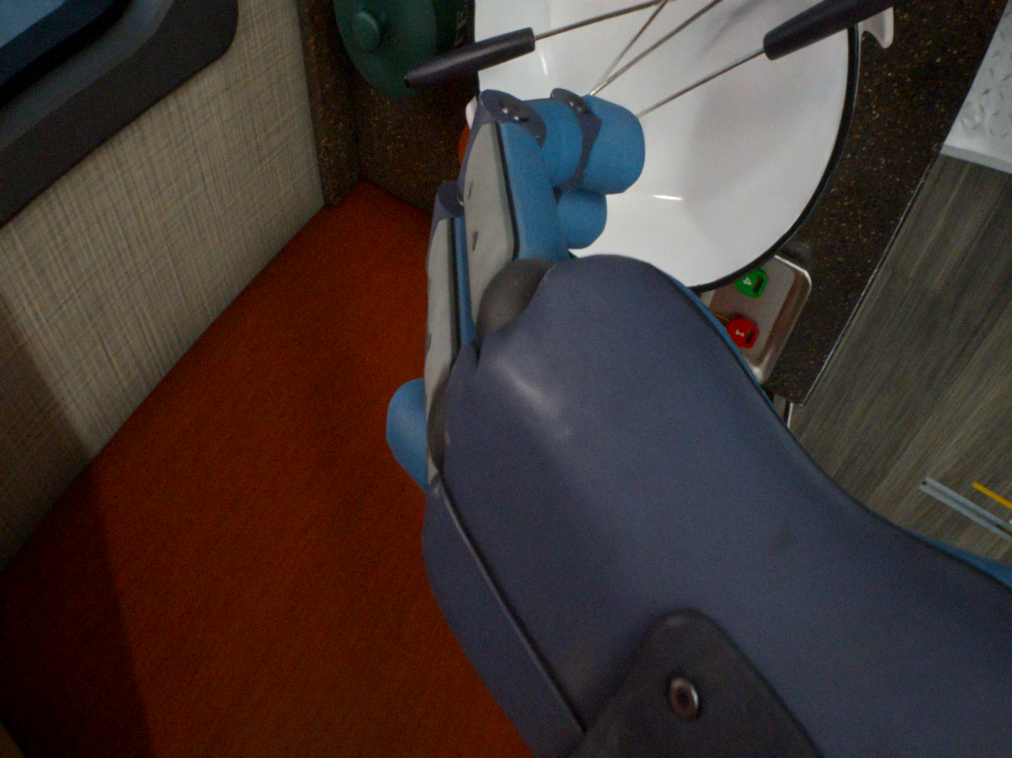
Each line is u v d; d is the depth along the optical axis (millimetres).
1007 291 1208
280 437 505
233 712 382
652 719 51
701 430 51
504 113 92
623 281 58
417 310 604
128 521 446
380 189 707
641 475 52
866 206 444
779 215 357
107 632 398
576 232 130
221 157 516
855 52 264
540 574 60
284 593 432
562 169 105
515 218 72
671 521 50
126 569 425
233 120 515
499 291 65
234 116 514
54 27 378
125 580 420
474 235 77
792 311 517
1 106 339
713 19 360
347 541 460
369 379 549
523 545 62
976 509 1545
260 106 541
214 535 450
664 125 415
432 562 81
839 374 1555
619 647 53
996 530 1544
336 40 584
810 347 538
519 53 351
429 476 96
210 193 517
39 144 345
